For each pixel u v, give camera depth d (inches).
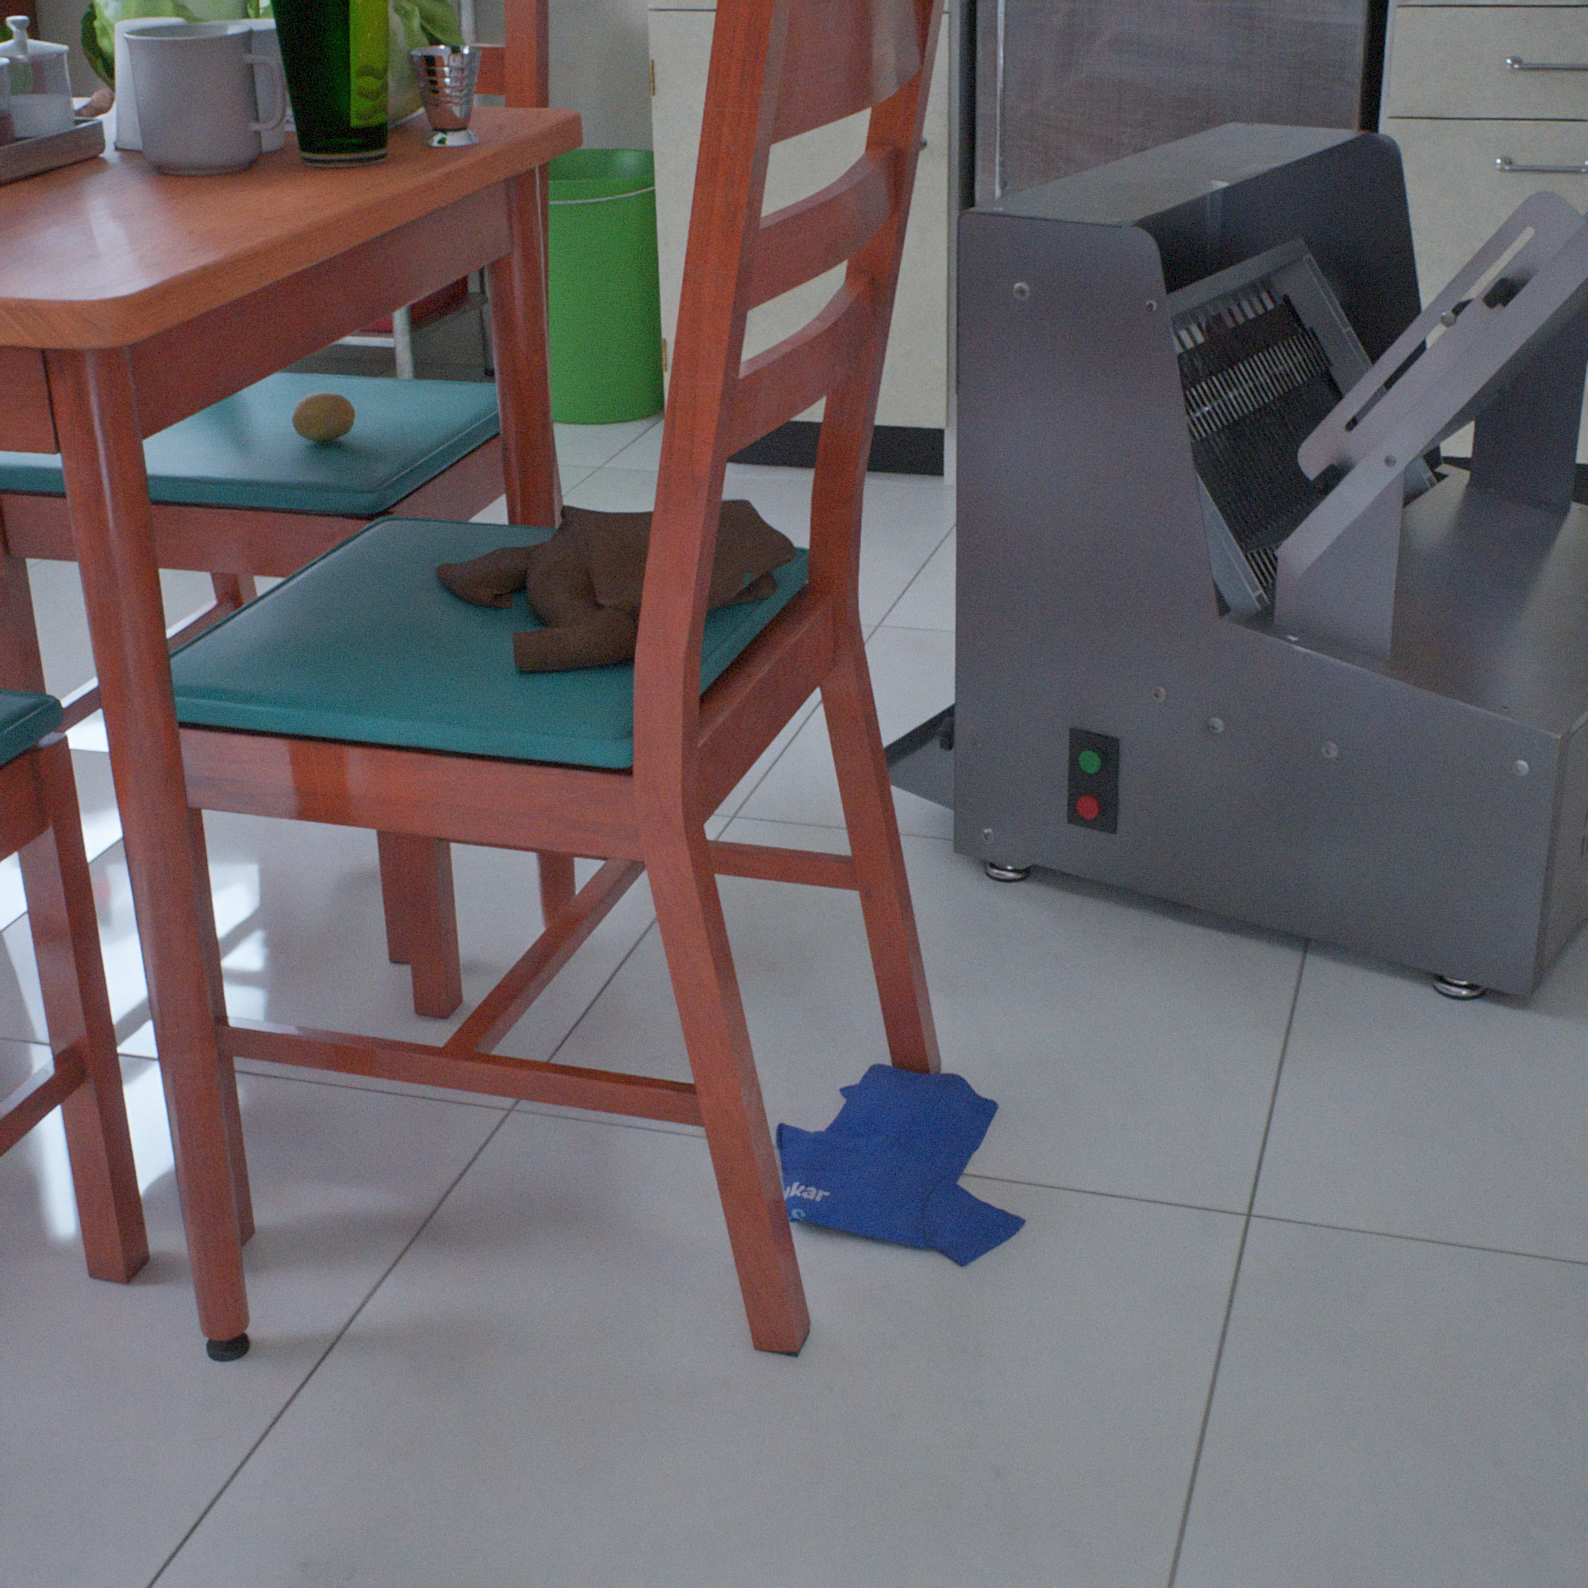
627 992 84.74
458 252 73.10
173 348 57.90
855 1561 58.16
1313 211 98.93
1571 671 82.22
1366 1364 64.66
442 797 62.06
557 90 160.80
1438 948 82.73
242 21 71.42
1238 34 125.56
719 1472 61.23
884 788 75.11
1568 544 92.90
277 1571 58.32
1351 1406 63.07
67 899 64.31
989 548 87.32
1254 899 86.20
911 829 96.78
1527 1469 60.68
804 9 54.29
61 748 63.32
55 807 63.34
